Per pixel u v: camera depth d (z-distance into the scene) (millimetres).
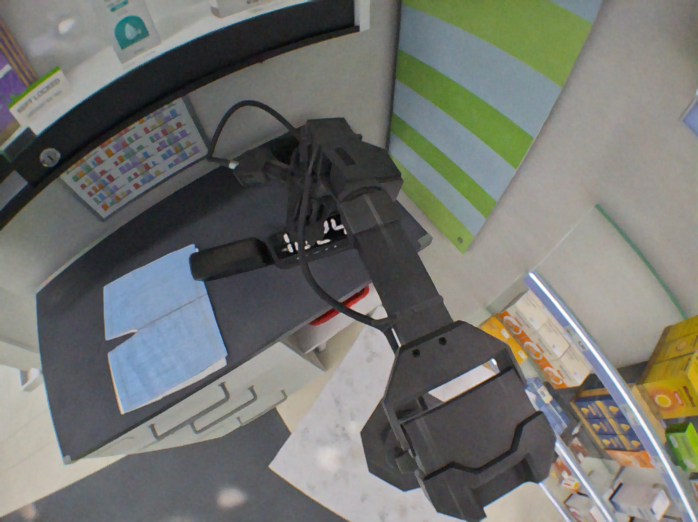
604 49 281
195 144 557
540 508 927
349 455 511
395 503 463
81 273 516
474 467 151
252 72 516
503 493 149
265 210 578
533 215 605
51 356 423
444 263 1101
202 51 242
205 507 960
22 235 389
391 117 877
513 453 149
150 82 232
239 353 449
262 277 511
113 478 961
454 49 505
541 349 553
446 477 146
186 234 556
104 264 526
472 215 774
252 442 1120
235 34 248
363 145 282
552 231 577
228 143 619
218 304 488
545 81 388
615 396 309
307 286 503
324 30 302
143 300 483
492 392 176
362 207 246
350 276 511
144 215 583
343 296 496
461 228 852
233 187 610
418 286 219
